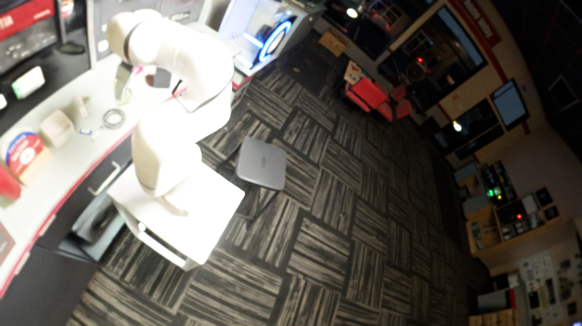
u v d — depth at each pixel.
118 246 0.967
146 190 0.364
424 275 2.530
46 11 0.198
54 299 0.399
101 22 0.427
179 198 0.581
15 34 0.150
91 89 0.499
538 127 3.910
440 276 2.775
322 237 1.899
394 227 2.621
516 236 3.237
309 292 1.549
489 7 2.783
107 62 0.571
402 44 4.225
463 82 4.237
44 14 0.198
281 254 1.595
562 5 0.923
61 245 0.470
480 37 3.339
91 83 0.505
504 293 2.842
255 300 1.300
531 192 3.336
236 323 1.146
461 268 3.404
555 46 1.606
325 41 4.391
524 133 4.261
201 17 0.959
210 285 1.192
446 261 3.112
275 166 1.146
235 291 1.261
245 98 2.211
